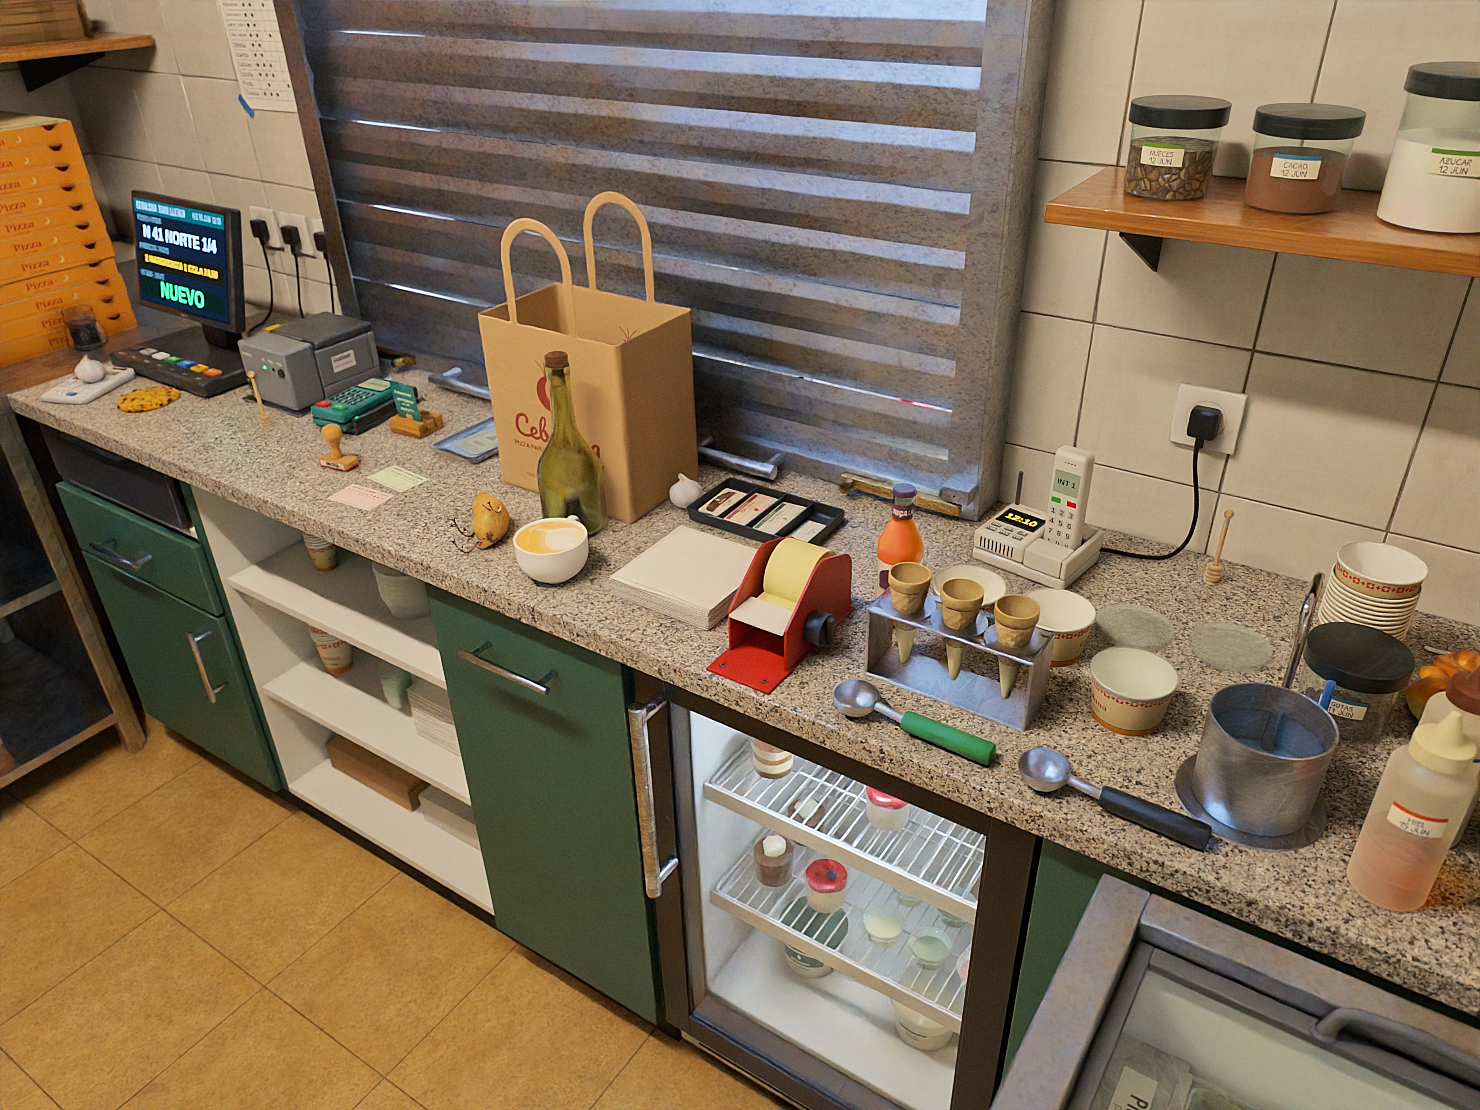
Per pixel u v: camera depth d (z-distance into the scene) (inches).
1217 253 51.88
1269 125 43.01
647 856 58.17
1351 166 47.25
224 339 85.79
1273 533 56.45
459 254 77.99
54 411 79.40
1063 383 59.24
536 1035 74.73
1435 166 40.16
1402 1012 33.98
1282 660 50.63
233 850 90.12
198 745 101.20
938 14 52.71
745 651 51.85
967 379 58.58
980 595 46.96
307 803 92.48
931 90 54.14
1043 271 57.06
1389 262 40.53
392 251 82.21
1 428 83.55
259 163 90.49
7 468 85.39
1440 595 53.18
